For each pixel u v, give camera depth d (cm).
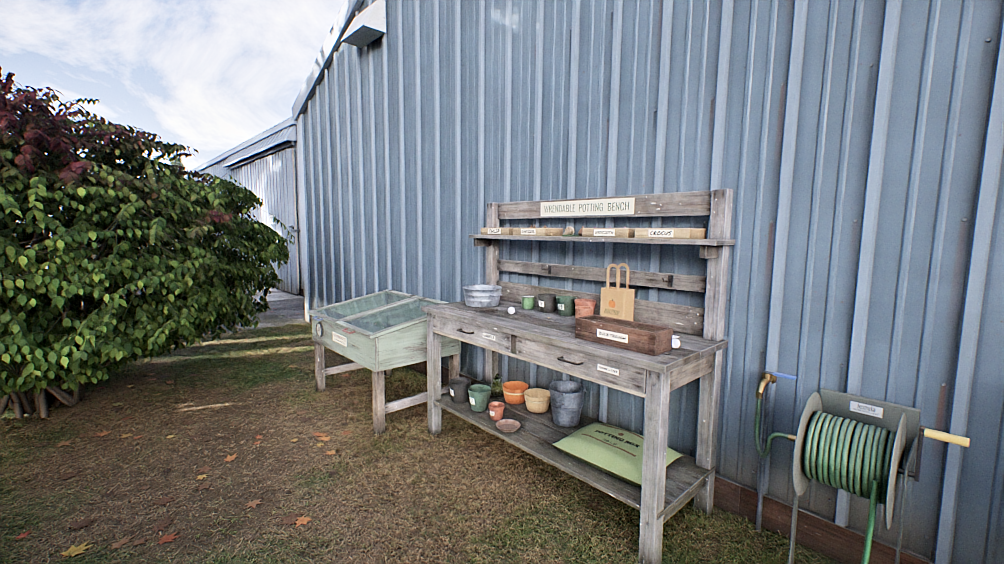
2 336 229.7
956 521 167.7
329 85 555.4
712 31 218.8
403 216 442.4
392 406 310.8
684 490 201.5
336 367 392.1
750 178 210.5
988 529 161.7
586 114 276.2
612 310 243.6
